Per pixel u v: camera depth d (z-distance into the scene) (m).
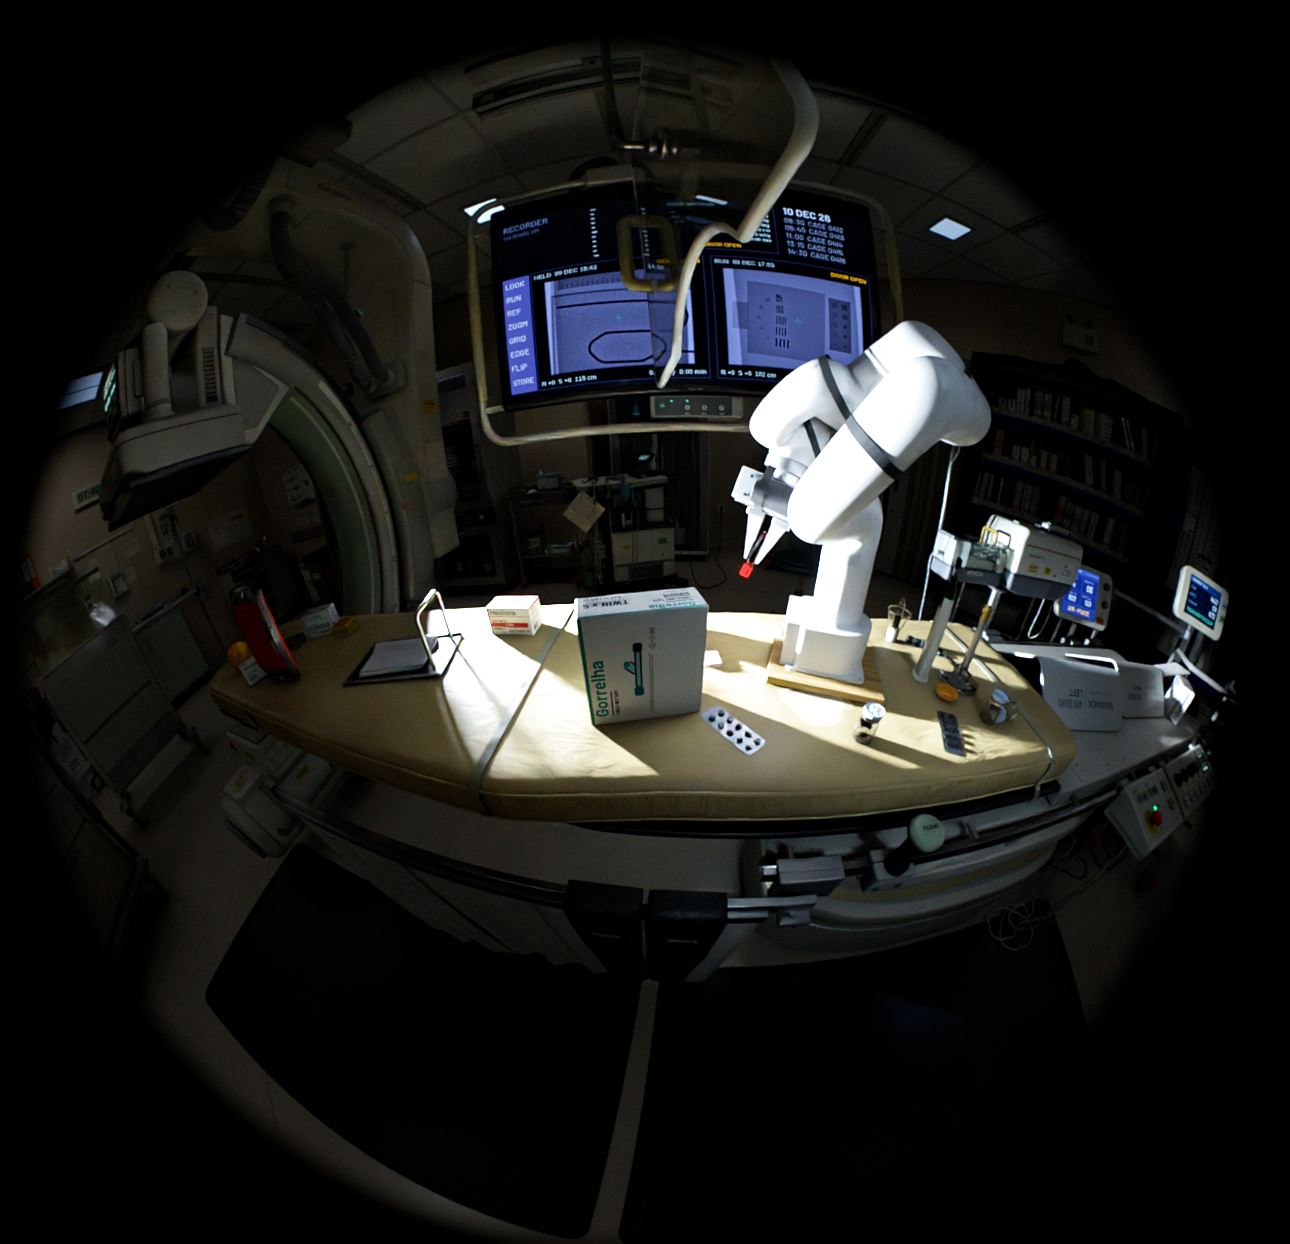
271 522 3.107
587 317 0.862
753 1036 0.557
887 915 0.512
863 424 0.259
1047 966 0.340
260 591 0.487
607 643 0.409
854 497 0.306
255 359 0.563
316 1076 0.305
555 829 1.211
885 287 1.680
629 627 0.402
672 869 1.054
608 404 2.842
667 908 0.322
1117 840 0.489
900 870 0.292
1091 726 0.354
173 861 0.710
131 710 0.916
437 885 0.472
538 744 0.447
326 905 0.830
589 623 0.393
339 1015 0.512
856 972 0.641
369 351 1.064
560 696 0.529
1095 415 0.665
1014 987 0.362
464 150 0.550
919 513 2.564
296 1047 0.357
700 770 0.396
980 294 1.082
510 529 3.063
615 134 0.174
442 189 0.799
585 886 0.349
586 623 0.393
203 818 0.987
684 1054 0.541
